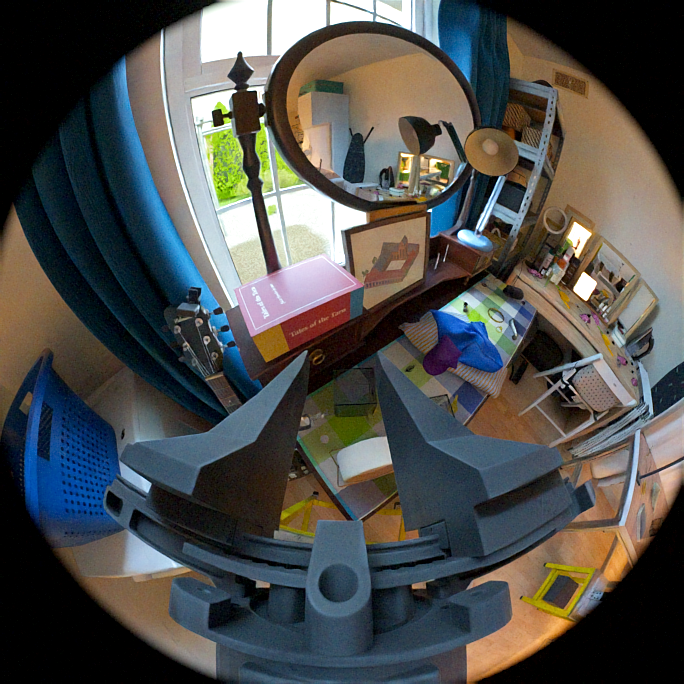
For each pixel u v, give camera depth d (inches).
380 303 20.32
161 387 16.57
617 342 22.15
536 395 46.66
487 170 13.17
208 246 19.89
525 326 22.81
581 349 26.77
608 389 19.04
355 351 19.07
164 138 6.47
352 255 14.93
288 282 13.13
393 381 2.97
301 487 35.77
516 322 23.25
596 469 24.23
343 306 13.14
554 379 44.90
